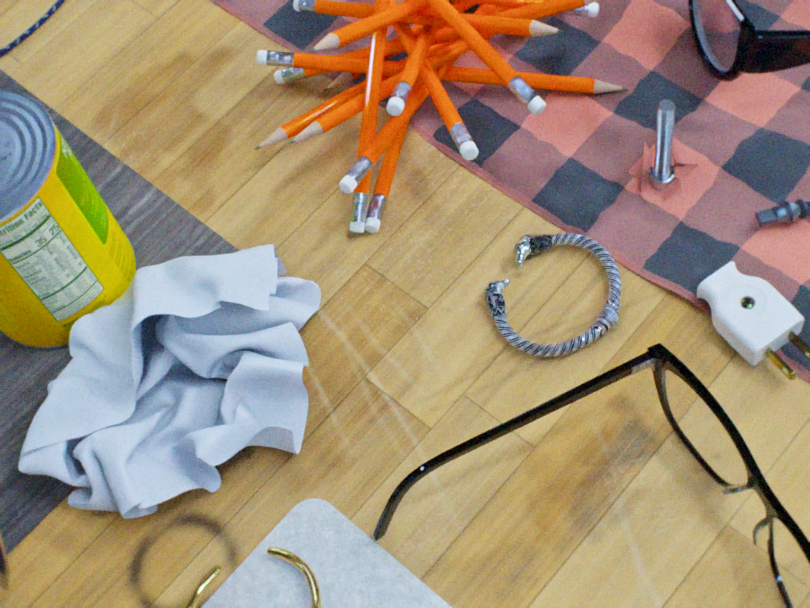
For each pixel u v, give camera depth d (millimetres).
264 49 653
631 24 619
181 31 668
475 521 503
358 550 502
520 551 494
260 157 616
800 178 557
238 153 619
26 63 673
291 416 532
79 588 514
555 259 561
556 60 618
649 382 523
